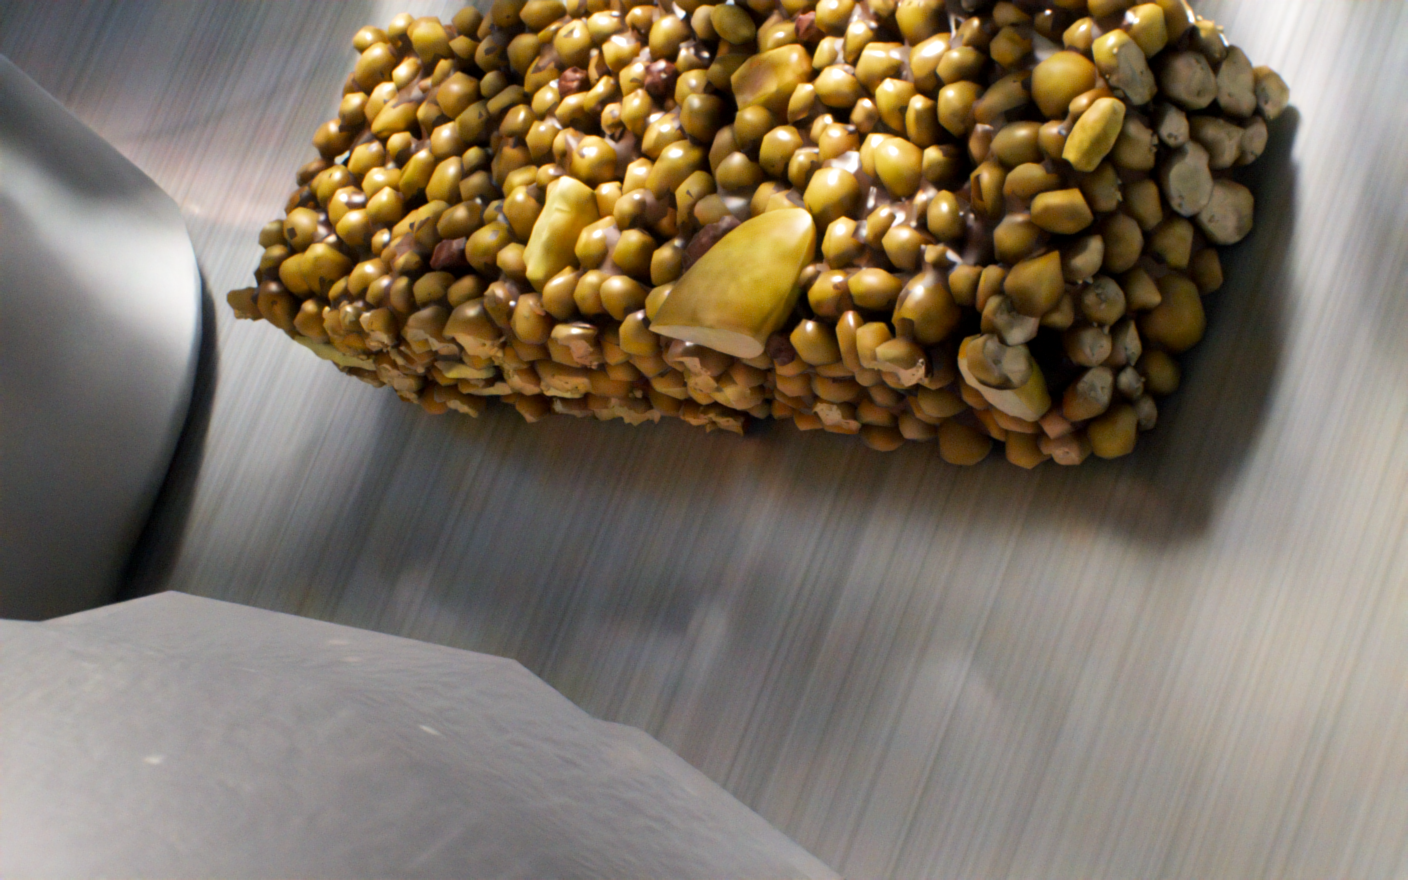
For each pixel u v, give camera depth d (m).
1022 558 0.265
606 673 0.296
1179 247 0.256
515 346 0.301
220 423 0.364
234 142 0.390
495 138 0.311
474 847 0.053
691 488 0.299
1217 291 0.262
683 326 0.272
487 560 0.317
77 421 0.352
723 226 0.274
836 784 0.269
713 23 0.291
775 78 0.280
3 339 0.344
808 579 0.282
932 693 0.265
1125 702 0.250
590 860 0.055
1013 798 0.254
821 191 0.268
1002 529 0.268
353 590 0.331
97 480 0.355
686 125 0.286
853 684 0.272
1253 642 0.243
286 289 0.328
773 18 0.286
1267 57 0.269
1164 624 0.250
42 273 0.349
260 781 0.053
